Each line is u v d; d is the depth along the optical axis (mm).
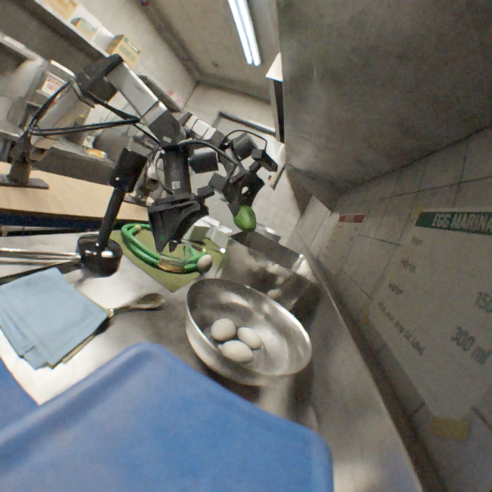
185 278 481
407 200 293
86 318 207
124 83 372
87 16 1056
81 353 167
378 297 251
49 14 702
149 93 382
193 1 1280
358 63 192
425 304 155
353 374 167
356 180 605
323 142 477
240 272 480
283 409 209
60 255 278
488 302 83
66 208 451
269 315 382
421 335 136
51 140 396
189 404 106
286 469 70
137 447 61
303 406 202
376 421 95
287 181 2474
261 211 2529
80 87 343
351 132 358
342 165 553
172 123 378
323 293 415
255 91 2416
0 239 218
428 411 75
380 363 167
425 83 153
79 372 143
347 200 712
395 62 157
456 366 80
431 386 89
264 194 2533
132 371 112
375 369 155
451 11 70
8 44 576
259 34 1463
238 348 262
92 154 1429
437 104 166
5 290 150
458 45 90
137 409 85
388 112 241
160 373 122
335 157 526
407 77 164
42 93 959
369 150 381
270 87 1227
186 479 52
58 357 139
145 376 113
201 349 217
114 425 67
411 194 286
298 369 212
